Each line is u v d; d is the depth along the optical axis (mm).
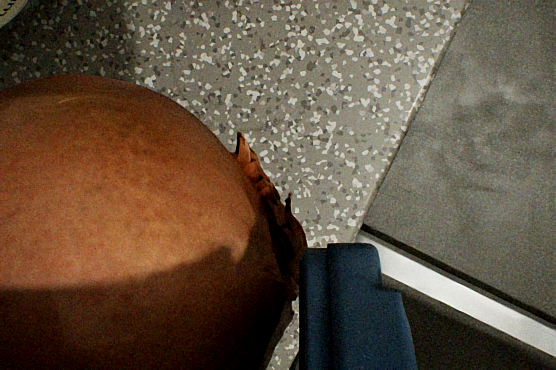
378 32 402
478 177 1301
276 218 145
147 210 120
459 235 1316
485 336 1335
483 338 1335
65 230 115
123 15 410
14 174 118
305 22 404
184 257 120
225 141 415
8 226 115
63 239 114
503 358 1337
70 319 113
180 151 129
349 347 102
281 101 410
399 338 104
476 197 1306
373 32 402
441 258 1323
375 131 408
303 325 115
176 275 119
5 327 113
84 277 114
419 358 1348
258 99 411
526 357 1334
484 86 1281
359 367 99
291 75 408
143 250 117
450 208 1311
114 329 115
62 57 416
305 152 412
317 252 124
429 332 1341
